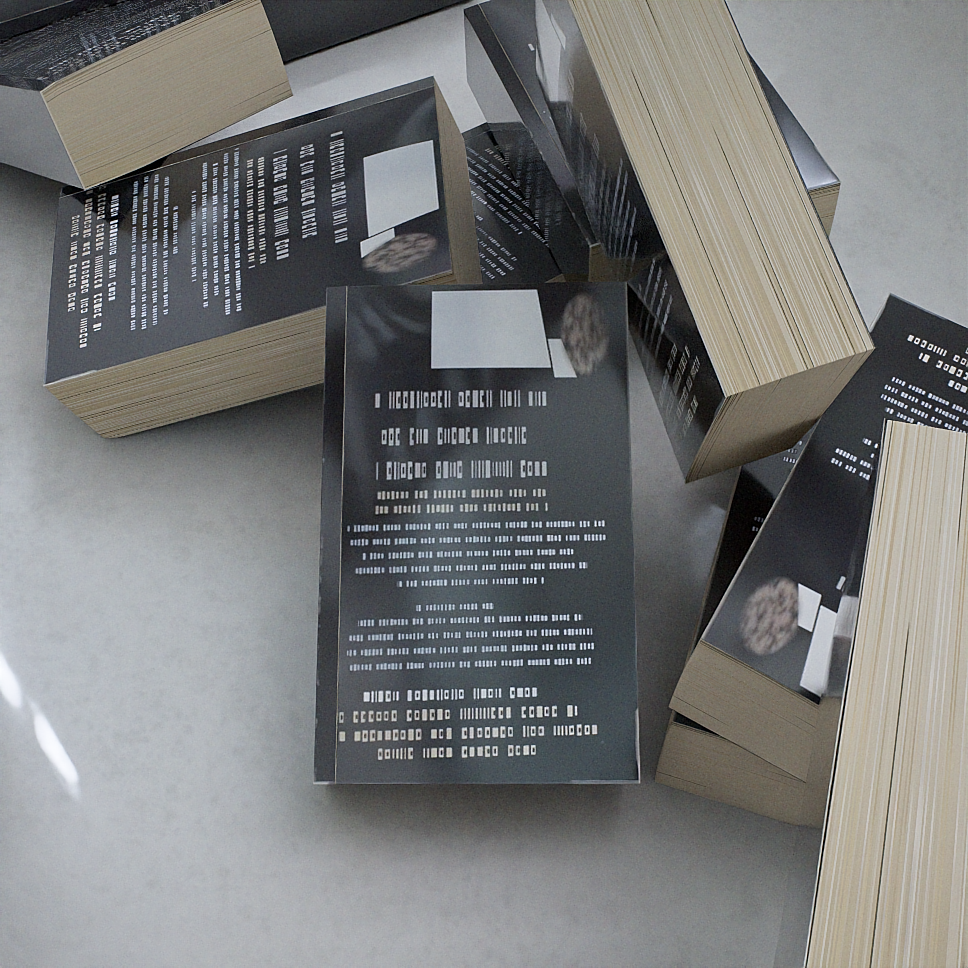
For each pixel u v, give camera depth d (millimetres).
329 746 430
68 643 496
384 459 451
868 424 450
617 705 432
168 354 513
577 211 523
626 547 443
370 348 460
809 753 410
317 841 455
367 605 440
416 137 524
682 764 457
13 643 491
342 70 723
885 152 681
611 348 458
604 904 446
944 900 229
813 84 714
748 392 387
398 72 723
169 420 554
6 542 522
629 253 443
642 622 514
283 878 446
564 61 446
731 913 445
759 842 460
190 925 433
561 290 463
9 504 534
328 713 433
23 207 648
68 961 414
